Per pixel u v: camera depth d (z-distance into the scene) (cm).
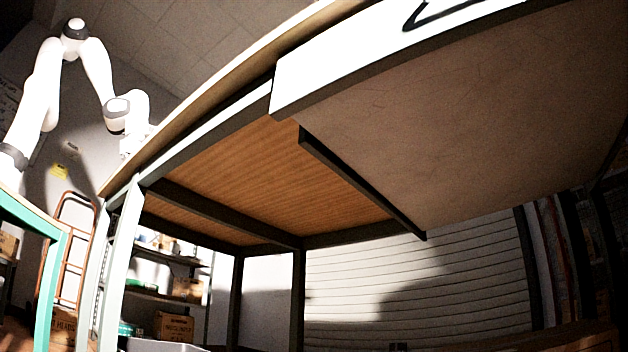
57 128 172.5
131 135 81.6
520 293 133.5
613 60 16.0
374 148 34.1
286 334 235.8
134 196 55.9
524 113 26.1
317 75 25.6
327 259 243.4
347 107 27.9
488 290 149.1
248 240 112.5
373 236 85.7
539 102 24.1
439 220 57.5
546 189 43.8
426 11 20.2
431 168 37.9
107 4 181.9
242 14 211.2
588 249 94.1
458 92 24.8
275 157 55.3
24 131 50.0
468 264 166.7
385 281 200.8
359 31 24.8
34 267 128.1
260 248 114.9
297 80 27.4
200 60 254.2
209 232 105.8
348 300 211.9
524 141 30.7
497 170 37.8
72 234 165.4
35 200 144.0
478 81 23.1
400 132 31.0
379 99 26.6
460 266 169.8
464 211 52.9
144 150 54.0
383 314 188.4
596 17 13.1
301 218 85.8
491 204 49.9
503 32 17.9
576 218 52.2
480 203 49.3
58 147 171.0
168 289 224.3
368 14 25.2
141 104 84.6
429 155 35.0
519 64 20.4
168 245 223.3
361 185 41.1
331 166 36.3
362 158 36.2
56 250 54.7
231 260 299.0
